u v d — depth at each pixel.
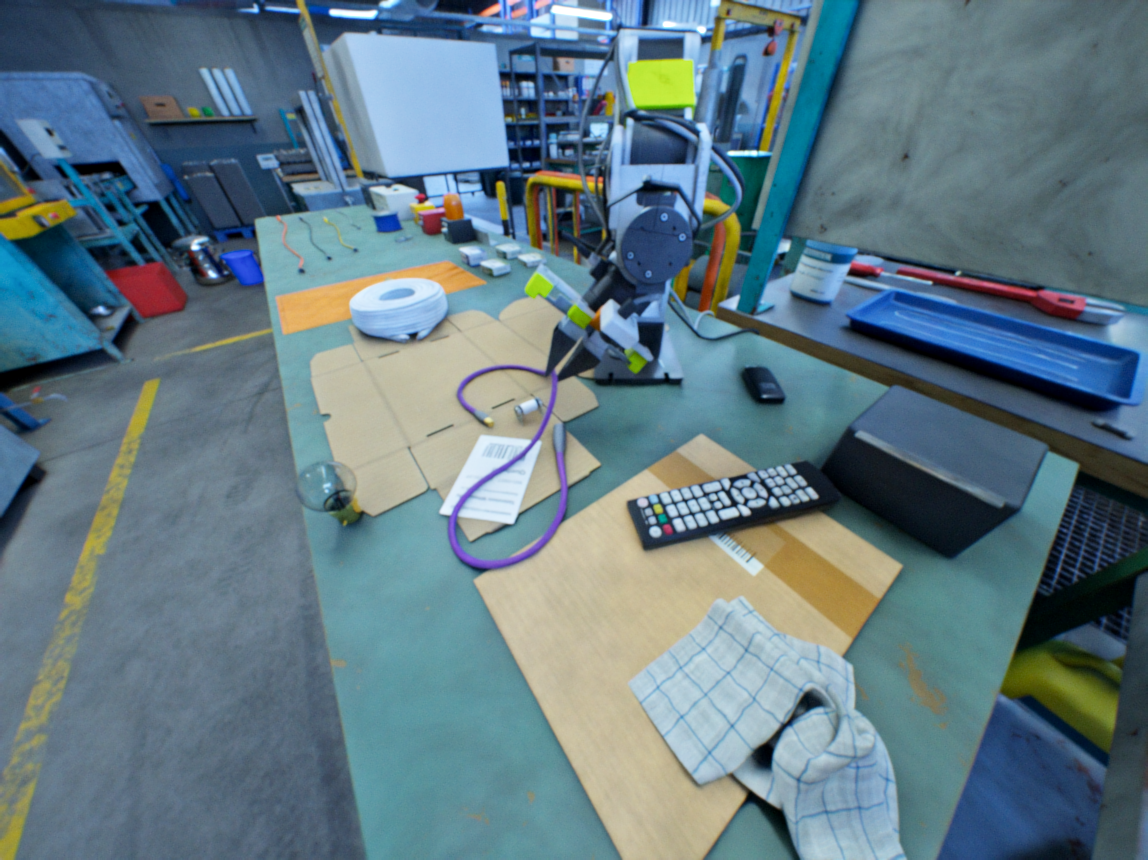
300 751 0.852
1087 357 0.531
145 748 0.859
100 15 3.897
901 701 0.227
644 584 0.286
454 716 0.227
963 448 0.294
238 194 4.821
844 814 0.184
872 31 0.414
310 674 0.974
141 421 1.861
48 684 0.963
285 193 5.555
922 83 0.401
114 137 3.603
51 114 3.325
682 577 0.289
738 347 0.581
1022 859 0.414
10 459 1.423
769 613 0.267
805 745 0.188
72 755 0.850
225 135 4.894
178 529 1.343
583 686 0.235
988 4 0.346
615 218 0.310
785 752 0.186
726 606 0.259
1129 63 0.302
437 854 0.183
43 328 2.088
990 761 0.480
